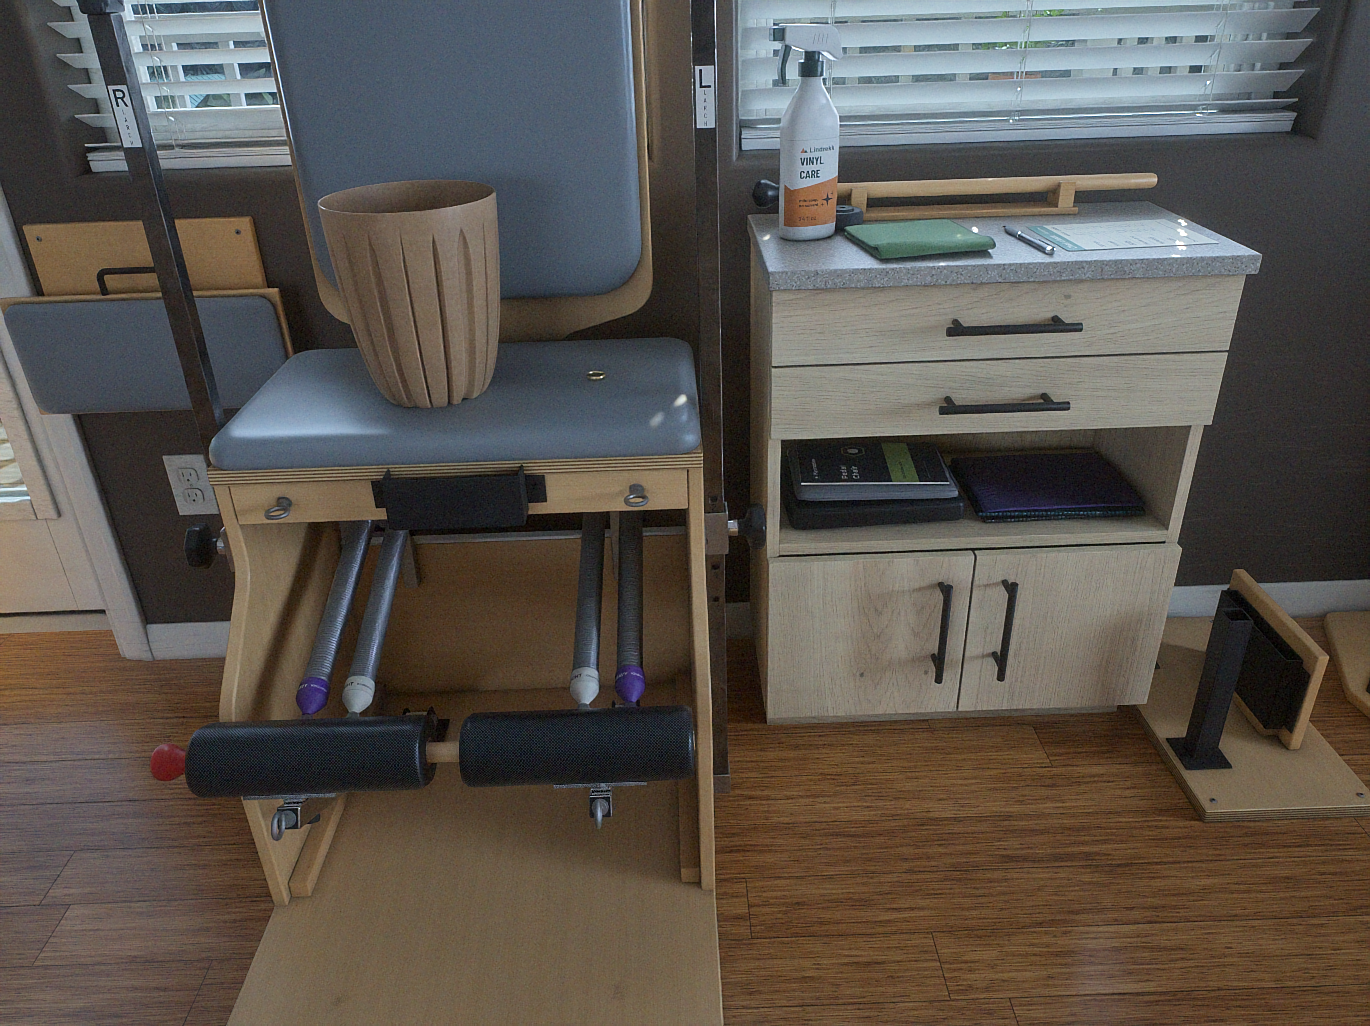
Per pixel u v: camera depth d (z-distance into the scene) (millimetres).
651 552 1612
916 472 1529
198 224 1535
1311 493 1815
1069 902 1359
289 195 1536
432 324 1161
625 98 1286
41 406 1596
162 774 1087
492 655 1699
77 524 1788
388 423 1199
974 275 1261
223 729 1084
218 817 1544
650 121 1505
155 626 1886
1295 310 1655
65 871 1458
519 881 1364
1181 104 1551
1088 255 1275
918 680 1572
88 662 1910
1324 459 1783
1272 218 1585
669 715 1082
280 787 1068
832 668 1557
